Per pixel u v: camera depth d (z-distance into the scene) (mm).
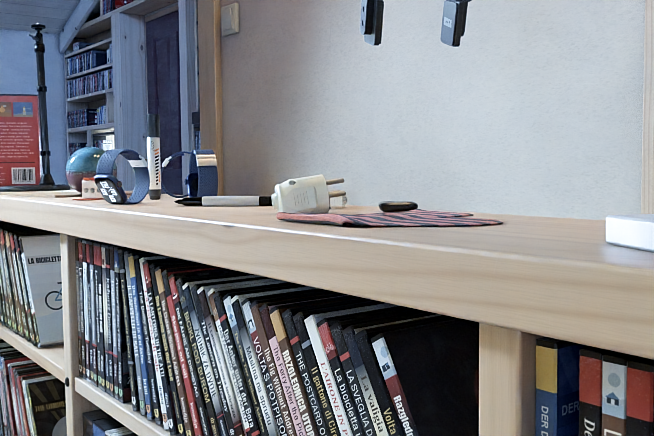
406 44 1512
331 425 565
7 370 1355
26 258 1226
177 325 769
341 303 635
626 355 373
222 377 695
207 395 723
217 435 711
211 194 966
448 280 419
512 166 1313
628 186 1139
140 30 4806
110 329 922
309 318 581
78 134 5680
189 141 4040
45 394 1250
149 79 4808
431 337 536
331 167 1732
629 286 331
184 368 760
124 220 795
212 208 821
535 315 373
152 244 740
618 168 1150
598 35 1167
